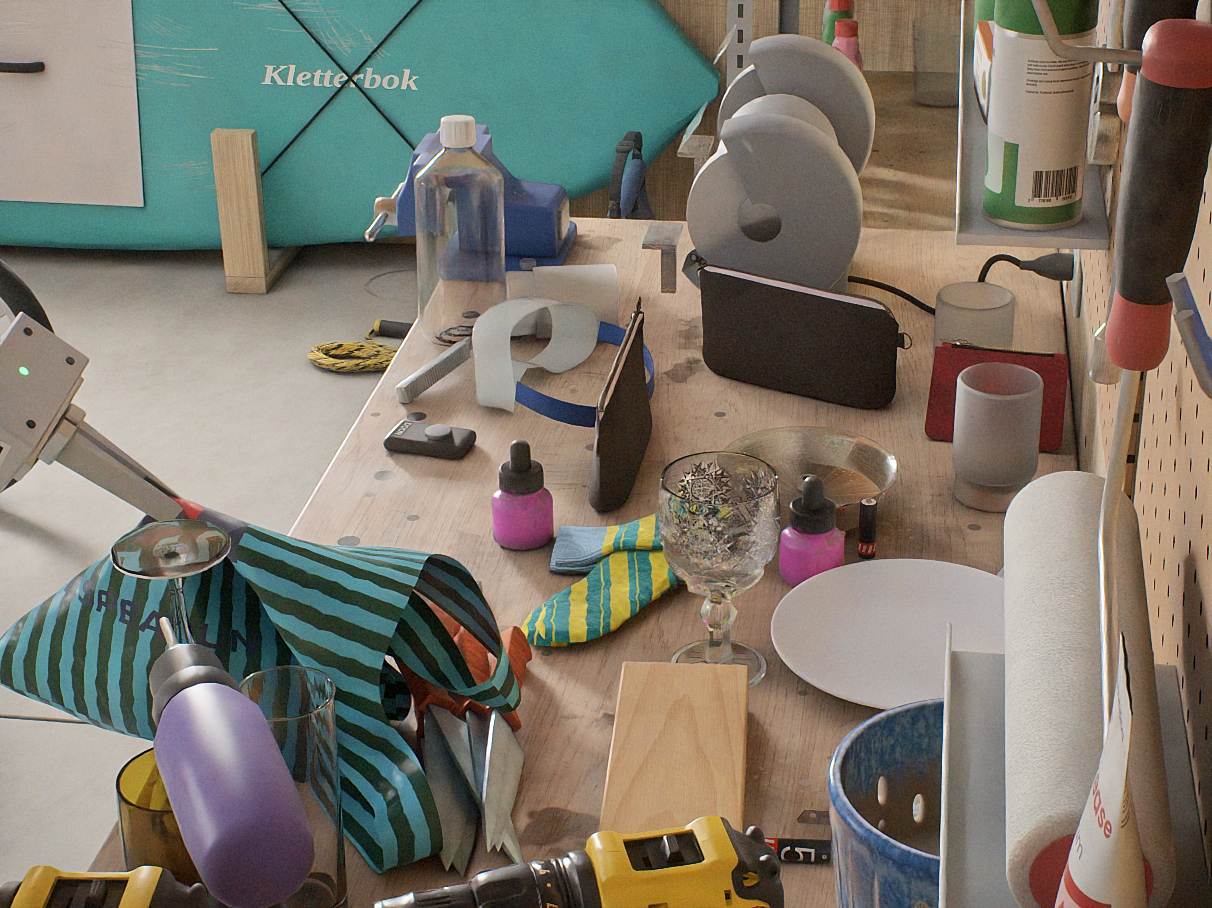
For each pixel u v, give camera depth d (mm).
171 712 1130
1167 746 865
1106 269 1395
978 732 877
